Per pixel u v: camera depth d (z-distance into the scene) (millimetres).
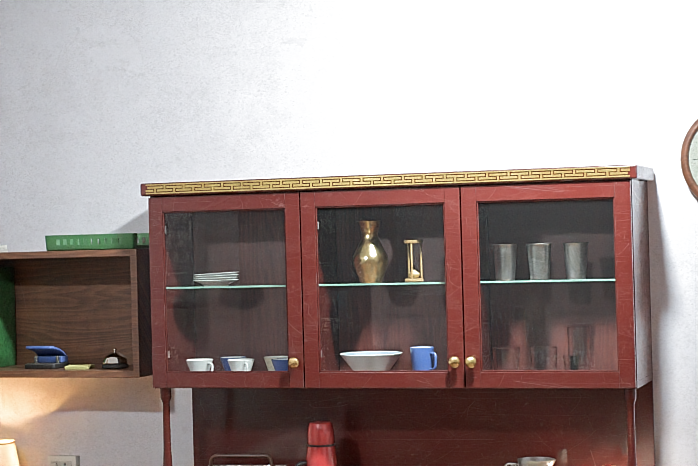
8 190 5931
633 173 4939
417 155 5489
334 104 5573
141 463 5782
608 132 5304
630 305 4952
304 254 5252
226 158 5687
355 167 5552
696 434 5225
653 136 5262
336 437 5545
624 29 5288
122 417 5803
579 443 5306
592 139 5319
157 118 5761
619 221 4961
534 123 5374
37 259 5888
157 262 5400
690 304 5230
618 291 4962
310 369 5247
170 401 5750
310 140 5598
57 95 5873
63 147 5867
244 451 5641
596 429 5290
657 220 5259
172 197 5384
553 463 5181
